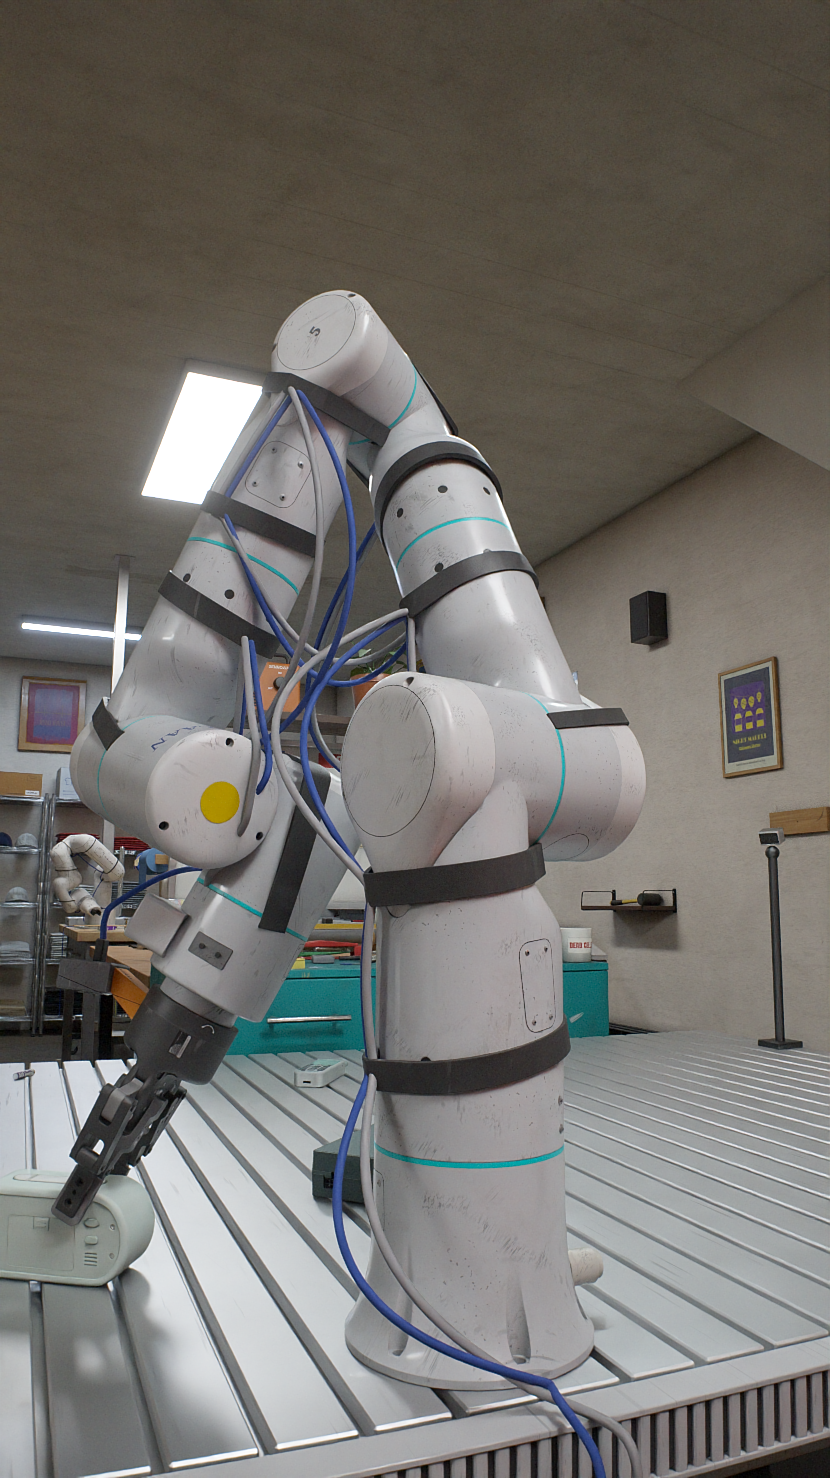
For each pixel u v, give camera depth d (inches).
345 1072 62.76
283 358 32.20
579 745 26.43
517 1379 20.36
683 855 172.91
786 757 151.62
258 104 94.23
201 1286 27.28
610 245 115.35
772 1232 31.89
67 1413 20.05
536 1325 22.42
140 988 29.47
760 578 159.65
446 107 94.64
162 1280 27.65
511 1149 23.08
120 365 142.44
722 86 91.29
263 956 28.57
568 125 96.76
